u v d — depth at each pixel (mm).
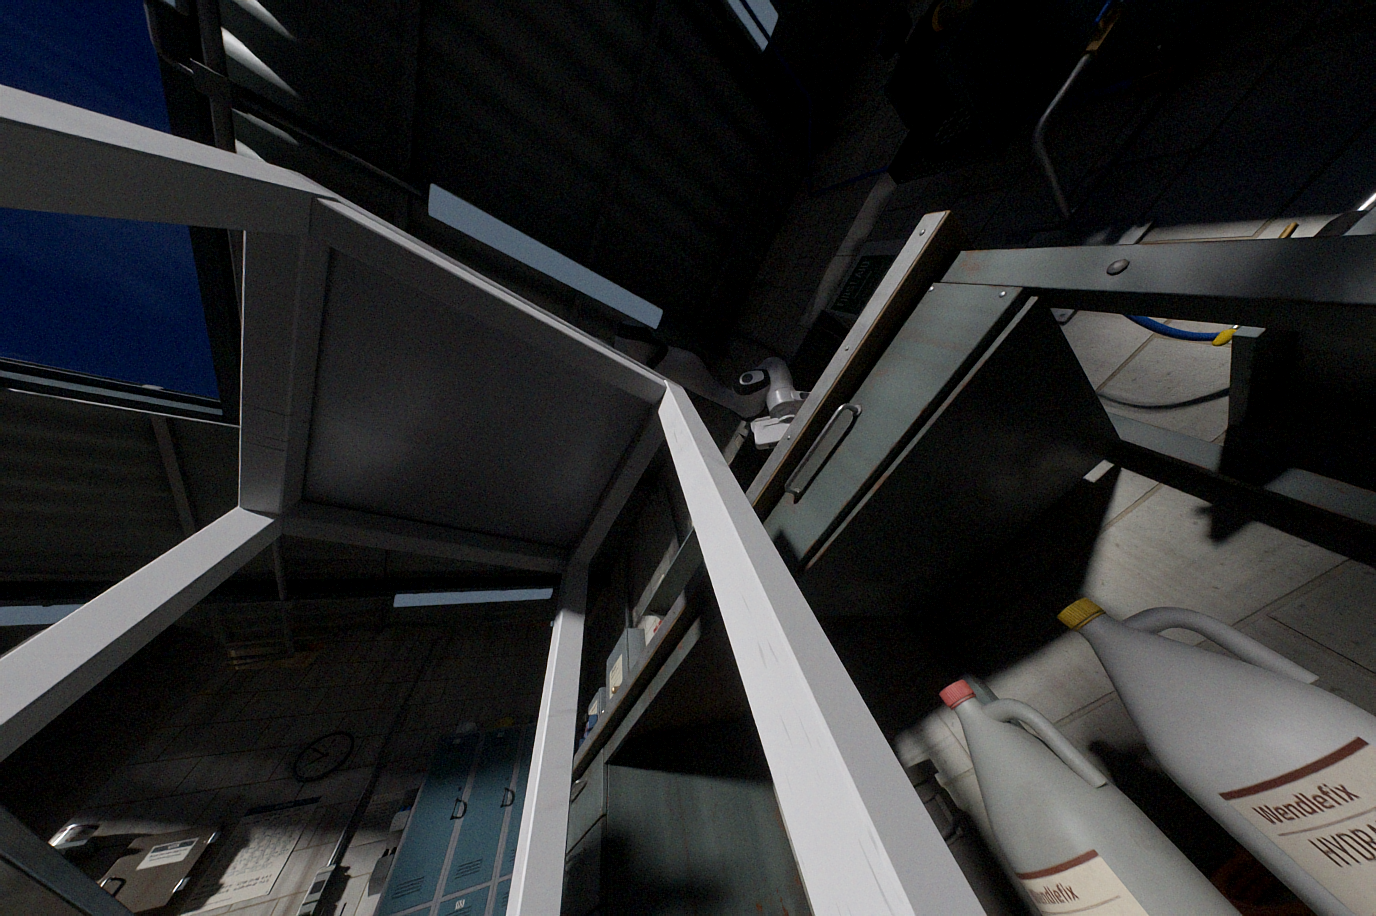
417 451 376
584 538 488
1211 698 275
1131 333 687
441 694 2883
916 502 502
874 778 97
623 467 440
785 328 1950
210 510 2036
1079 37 665
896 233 1367
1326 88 556
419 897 1812
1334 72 553
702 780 1066
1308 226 537
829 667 128
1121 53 836
